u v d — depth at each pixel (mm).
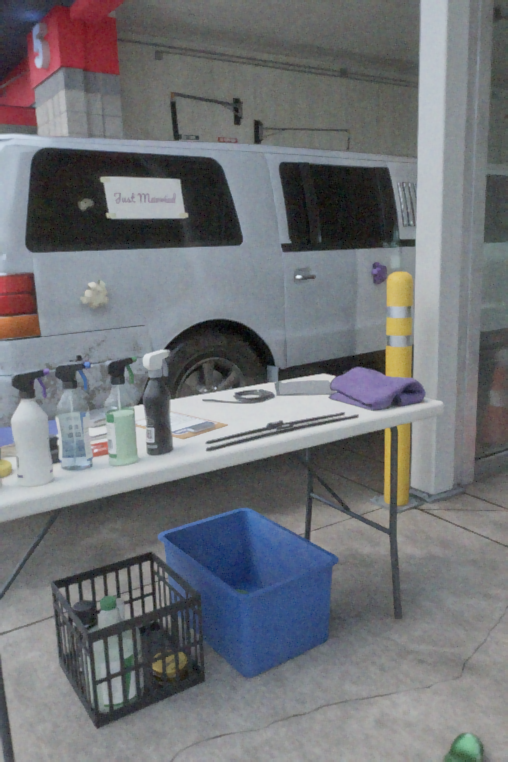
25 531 2942
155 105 7586
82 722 1748
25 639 2129
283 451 1721
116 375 1508
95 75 6443
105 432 1821
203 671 1886
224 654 1981
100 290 2983
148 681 1893
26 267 2842
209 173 3448
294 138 8701
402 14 7004
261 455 1682
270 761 1595
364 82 9190
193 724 1727
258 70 8246
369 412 1942
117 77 6563
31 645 2096
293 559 2191
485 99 2962
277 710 1768
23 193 2845
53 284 2912
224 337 3539
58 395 2989
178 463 1555
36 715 1781
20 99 8137
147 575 2514
